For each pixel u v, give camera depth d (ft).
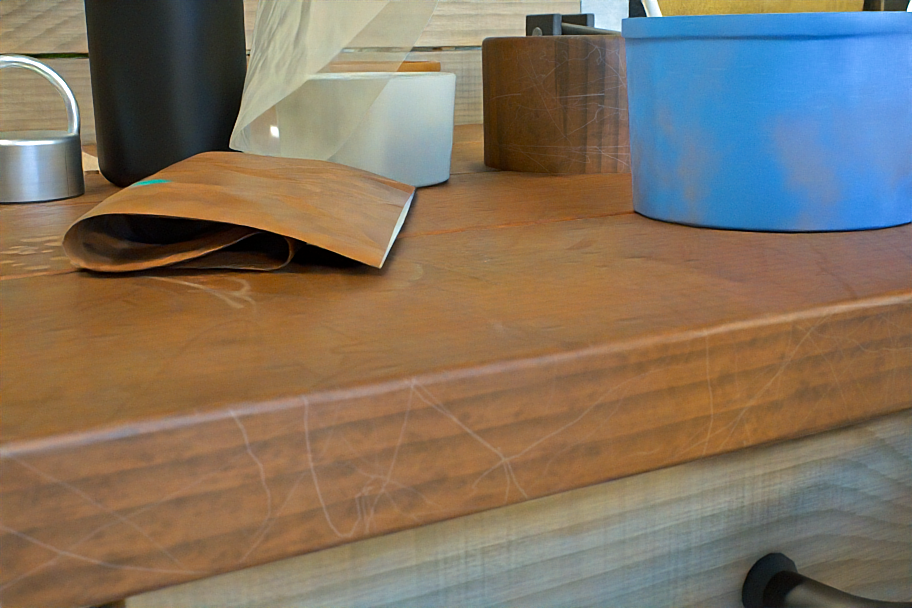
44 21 2.512
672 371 0.871
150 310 0.955
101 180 1.887
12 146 1.595
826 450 1.116
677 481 1.027
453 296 0.990
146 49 1.684
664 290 1.001
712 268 1.094
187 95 1.710
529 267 1.112
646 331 0.863
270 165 1.470
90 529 0.673
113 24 1.687
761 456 1.073
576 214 1.444
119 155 1.736
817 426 0.963
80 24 2.550
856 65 1.224
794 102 1.237
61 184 1.645
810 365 0.944
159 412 0.690
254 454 0.715
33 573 0.662
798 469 1.102
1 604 0.656
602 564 1.003
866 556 1.178
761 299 0.962
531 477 0.825
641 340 0.853
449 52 3.015
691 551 1.053
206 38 1.710
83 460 0.663
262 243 1.232
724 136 1.274
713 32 1.246
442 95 1.713
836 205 1.269
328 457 0.741
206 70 1.719
